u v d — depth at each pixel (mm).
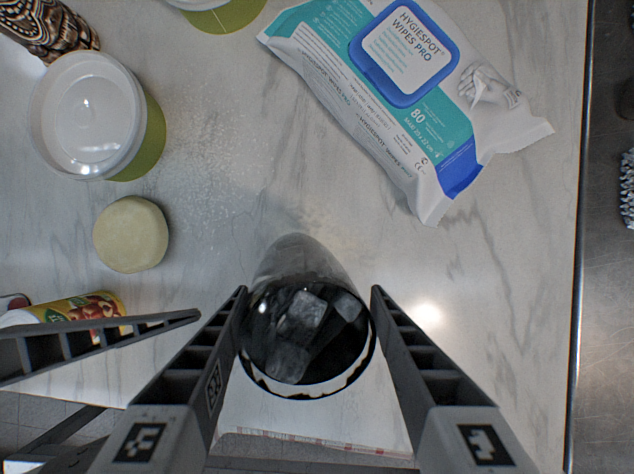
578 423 292
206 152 354
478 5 305
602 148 288
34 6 300
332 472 384
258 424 345
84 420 551
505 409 303
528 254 299
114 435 79
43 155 321
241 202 347
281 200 339
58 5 325
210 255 353
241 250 347
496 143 270
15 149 397
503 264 303
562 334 294
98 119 313
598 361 289
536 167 297
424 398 90
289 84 337
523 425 300
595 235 289
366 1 250
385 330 131
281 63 339
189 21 347
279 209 340
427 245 314
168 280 362
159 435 79
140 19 367
